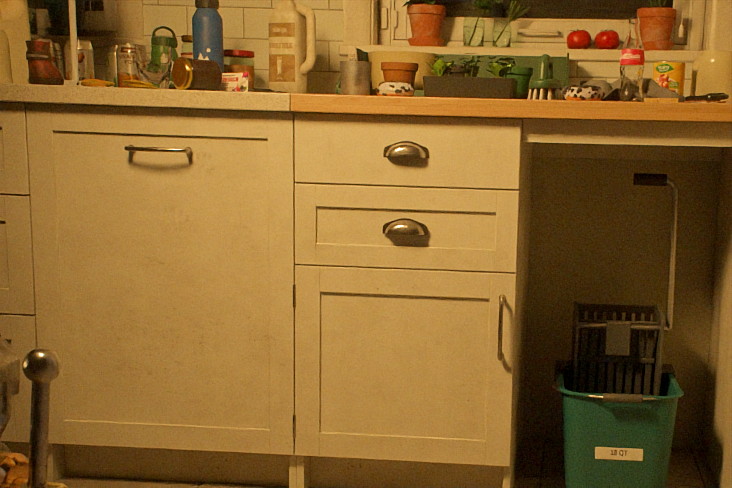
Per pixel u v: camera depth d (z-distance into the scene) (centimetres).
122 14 300.8
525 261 282.9
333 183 243.7
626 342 270.8
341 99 237.4
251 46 299.7
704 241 298.0
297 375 251.5
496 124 238.1
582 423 256.3
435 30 295.1
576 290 303.3
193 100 240.4
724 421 267.1
